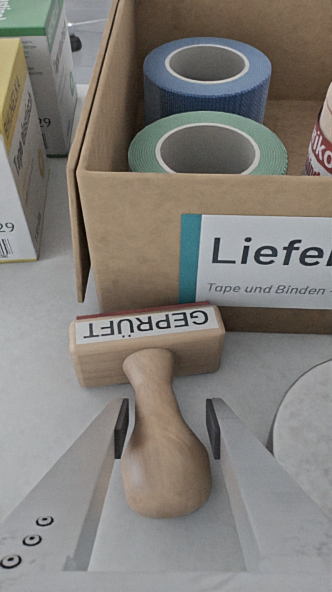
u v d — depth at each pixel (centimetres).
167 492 14.9
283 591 6.0
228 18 30.0
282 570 7.7
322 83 32.9
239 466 12.0
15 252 24.3
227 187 15.7
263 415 19.4
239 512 11.0
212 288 19.6
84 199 16.4
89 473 11.7
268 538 8.9
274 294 19.7
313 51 31.3
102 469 12.2
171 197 16.1
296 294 19.6
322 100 33.8
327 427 15.2
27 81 24.7
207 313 18.9
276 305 20.2
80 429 19.1
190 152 24.1
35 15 25.5
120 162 25.1
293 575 6.3
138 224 17.1
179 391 20.1
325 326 21.3
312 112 33.1
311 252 17.8
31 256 24.5
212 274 18.9
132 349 18.3
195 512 17.1
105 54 21.6
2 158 20.1
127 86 27.3
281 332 21.8
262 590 6.0
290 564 7.9
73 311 22.8
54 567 7.8
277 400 19.8
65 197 28.2
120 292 20.1
